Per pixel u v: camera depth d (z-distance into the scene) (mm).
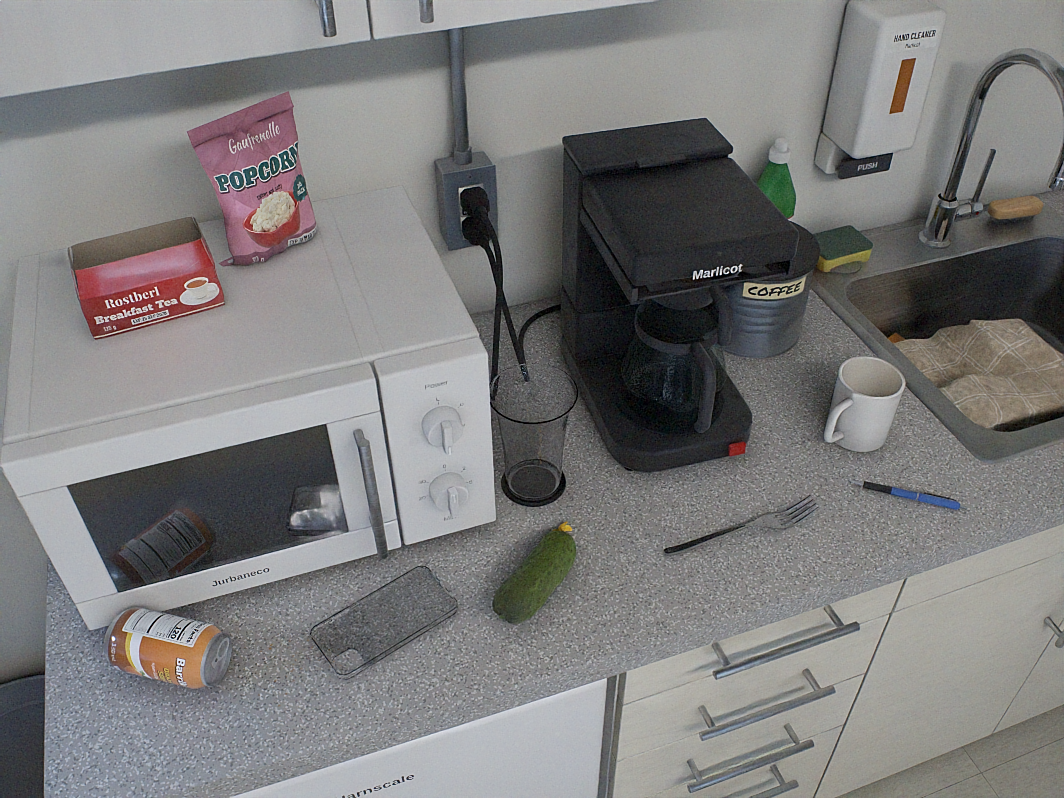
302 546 1038
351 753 951
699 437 1188
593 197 1079
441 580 1077
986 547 1145
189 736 935
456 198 1257
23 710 1556
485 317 1440
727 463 1210
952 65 1457
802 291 1315
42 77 756
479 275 1407
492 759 1082
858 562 1091
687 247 994
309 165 1207
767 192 1414
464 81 1178
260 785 933
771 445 1234
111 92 1068
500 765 1098
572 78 1255
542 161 1321
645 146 1133
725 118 1378
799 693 1321
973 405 1392
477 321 1433
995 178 1650
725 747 1352
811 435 1247
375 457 991
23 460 846
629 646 1011
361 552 1076
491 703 980
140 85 1074
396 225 1128
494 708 988
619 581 1075
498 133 1270
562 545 1055
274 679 983
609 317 1258
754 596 1058
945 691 1514
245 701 964
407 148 1239
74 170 1109
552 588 1024
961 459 1212
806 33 1332
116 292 946
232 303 1015
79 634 1024
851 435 1206
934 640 1368
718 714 1274
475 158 1260
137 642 945
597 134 1157
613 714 1214
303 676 986
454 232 1289
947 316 1637
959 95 1501
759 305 1305
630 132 1160
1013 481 1183
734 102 1366
